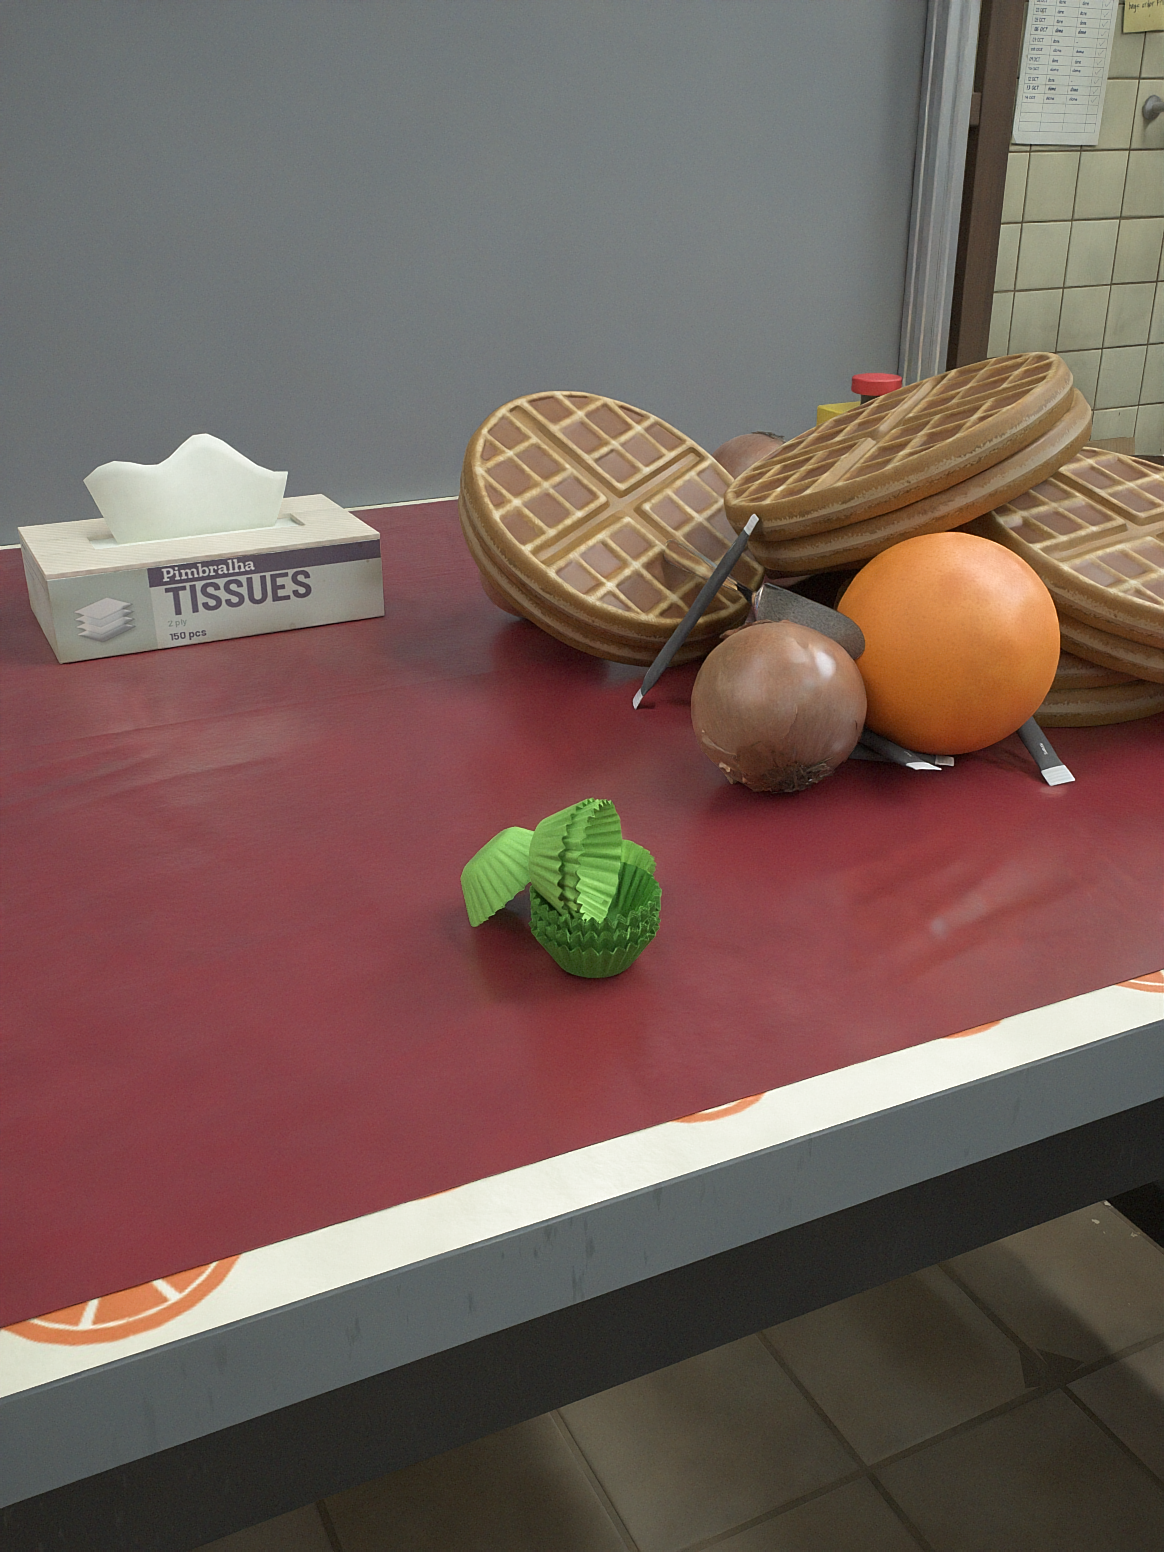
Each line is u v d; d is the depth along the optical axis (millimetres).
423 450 1121
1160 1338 1287
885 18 1155
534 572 726
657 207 1131
